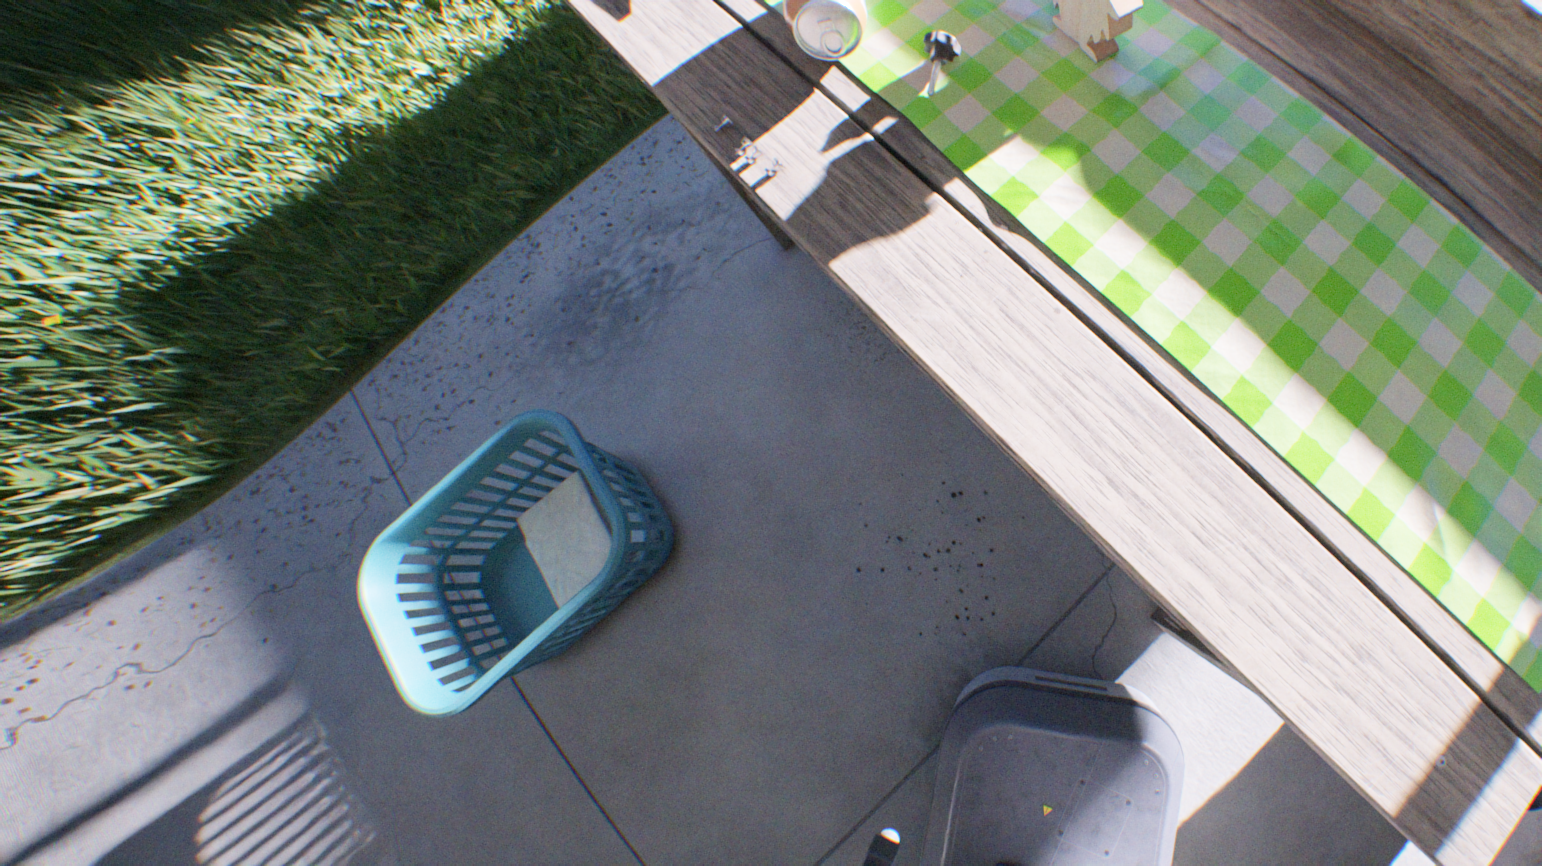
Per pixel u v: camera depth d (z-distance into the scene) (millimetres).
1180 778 860
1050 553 1155
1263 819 1025
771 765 1040
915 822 1019
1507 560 335
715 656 1091
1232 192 399
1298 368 367
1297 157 409
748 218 1348
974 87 421
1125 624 1121
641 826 999
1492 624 325
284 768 999
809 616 1116
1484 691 316
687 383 1238
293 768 1000
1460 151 418
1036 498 1184
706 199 1363
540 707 1051
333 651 1062
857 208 394
